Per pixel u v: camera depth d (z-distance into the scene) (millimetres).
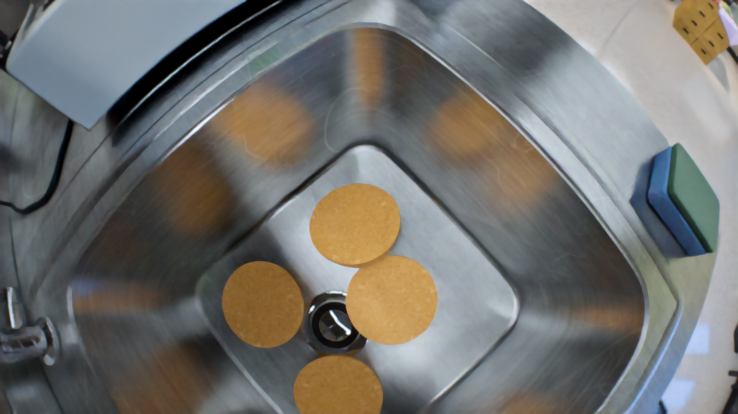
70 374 117
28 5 269
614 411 118
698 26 1419
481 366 299
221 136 207
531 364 231
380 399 274
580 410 135
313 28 206
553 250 231
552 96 193
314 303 335
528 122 182
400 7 215
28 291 132
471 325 328
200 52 207
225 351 309
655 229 161
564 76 201
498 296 338
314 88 248
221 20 218
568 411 143
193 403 194
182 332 265
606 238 165
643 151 182
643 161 179
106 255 178
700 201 135
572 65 206
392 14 212
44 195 160
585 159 173
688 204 134
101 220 159
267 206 347
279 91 219
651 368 124
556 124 181
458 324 328
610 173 174
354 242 306
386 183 381
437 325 328
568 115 188
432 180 347
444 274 347
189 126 180
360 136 374
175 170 192
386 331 300
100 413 111
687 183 139
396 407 296
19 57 71
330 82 258
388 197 334
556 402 161
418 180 378
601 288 194
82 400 111
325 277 346
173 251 257
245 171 264
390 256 325
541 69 201
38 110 202
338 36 214
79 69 122
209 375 248
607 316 183
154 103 191
